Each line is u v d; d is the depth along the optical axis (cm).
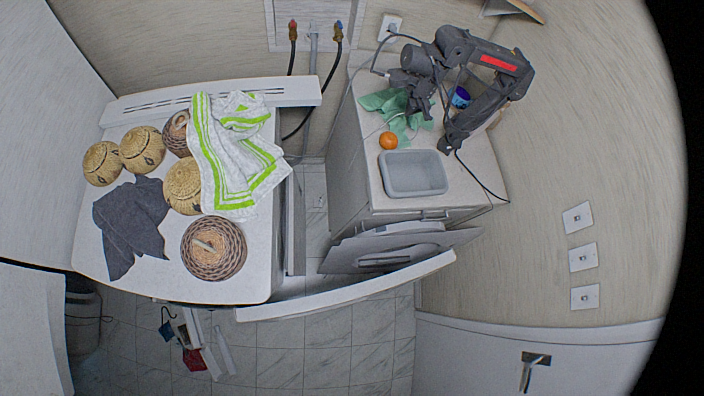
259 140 67.1
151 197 59.0
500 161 65.4
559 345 21.6
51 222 51.4
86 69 62.2
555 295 31.1
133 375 114.5
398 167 67.9
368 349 119.7
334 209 132.2
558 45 25.6
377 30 69.4
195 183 51.5
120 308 135.6
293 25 71.7
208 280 45.1
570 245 29.4
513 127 56.3
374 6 60.2
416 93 47.6
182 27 69.5
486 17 49.5
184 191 50.8
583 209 25.6
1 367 14.3
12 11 22.3
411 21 62.6
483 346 58.2
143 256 56.2
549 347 25.4
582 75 20.1
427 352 99.8
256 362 121.3
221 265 45.6
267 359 121.9
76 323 93.5
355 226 98.2
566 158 32.7
